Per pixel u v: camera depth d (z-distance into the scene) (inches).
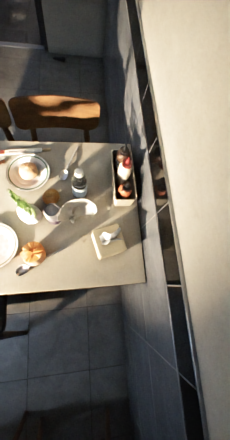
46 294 58.63
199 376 20.02
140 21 34.55
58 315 57.54
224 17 15.09
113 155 39.13
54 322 56.88
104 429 51.54
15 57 82.00
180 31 21.72
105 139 77.04
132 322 47.19
